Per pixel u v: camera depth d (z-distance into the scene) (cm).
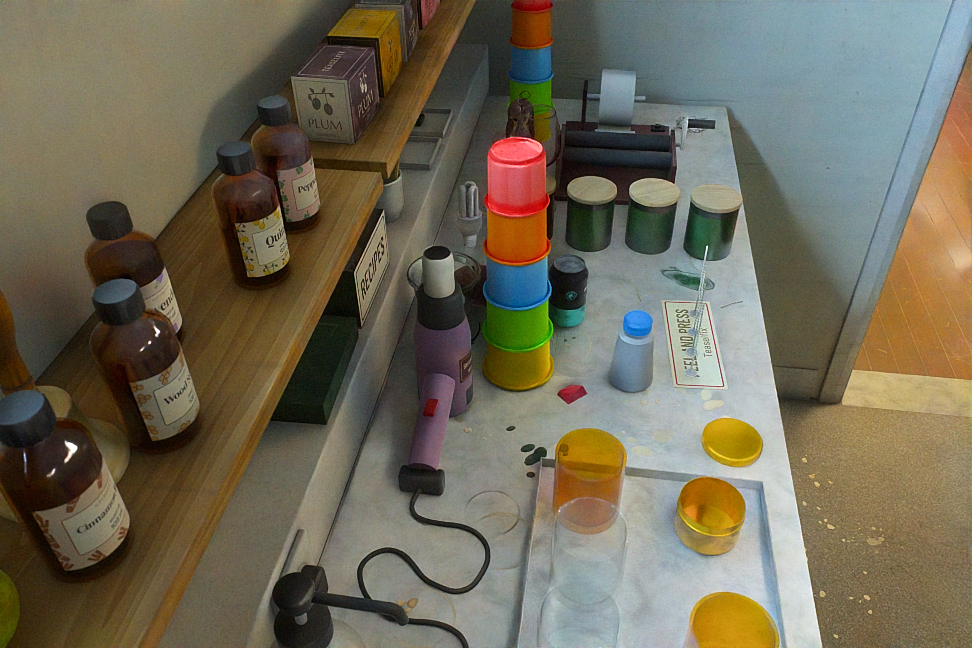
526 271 102.5
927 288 279.2
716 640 84.4
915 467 218.1
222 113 82.9
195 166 78.3
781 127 189.6
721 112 182.1
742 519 90.2
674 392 113.1
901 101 181.8
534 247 101.1
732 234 135.5
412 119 91.8
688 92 187.8
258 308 64.0
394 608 59.8
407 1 100.7
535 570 91.1
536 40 157.1
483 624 86.3
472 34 186.9
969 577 192.1
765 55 180.0
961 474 216.1
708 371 116.1
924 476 215.7
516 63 160.9
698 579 90.0
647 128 173.7
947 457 220.7
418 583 90.3
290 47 98.9
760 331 123.1
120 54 64.9
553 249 140.8
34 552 46.7
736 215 133.2
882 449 223.2
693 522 90.2
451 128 150.8
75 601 44.2
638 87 188.8
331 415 93.8
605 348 120.5
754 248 210.8
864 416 232.9
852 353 225.3
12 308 55.2
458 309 100.4
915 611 185.5
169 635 72.9
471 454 104.8
